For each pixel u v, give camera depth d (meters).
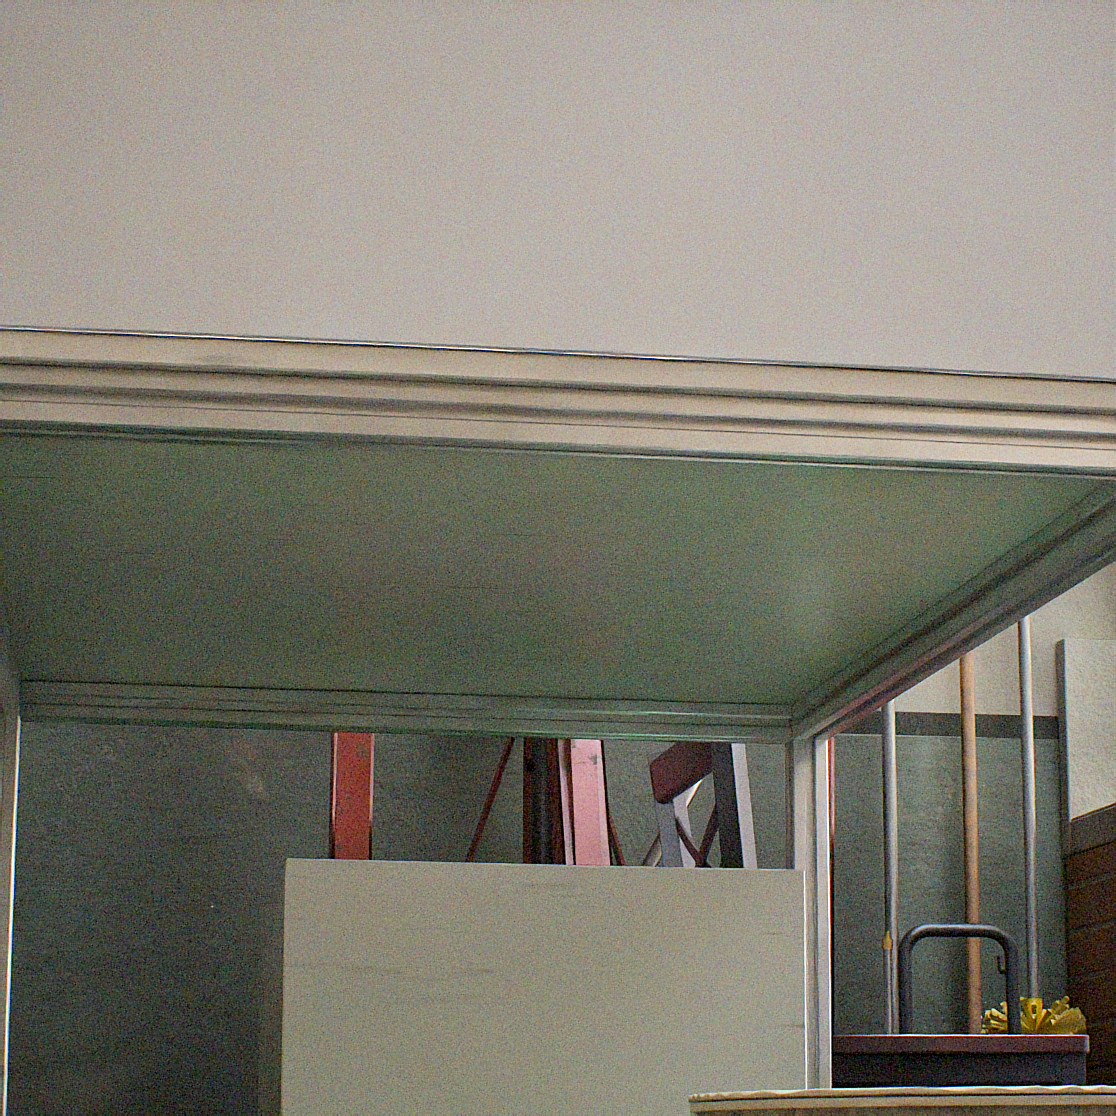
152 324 1.757
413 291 1.786
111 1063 4.170
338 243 1.786
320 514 2.158
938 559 2.301
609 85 1.837
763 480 2.044
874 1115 1.291
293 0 1.818
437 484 2.062
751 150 1.842
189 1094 4.178
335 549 2.279
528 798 4.138
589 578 2.383
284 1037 2.019
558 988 2.056
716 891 2.089
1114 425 1.855
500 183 1.811
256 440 1.792
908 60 1.873
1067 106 1.883
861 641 2.657
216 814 4.276
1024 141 1.873
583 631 2.616
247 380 1.774
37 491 2.089
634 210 1.820
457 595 2.457
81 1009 4.180
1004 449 1.839
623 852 4.364
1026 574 2.219
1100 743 4.483
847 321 1.826
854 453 1.823
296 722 2.930
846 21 1.873
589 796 3.847
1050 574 2.172
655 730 2.985
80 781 4.254
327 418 1.777
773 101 1.852
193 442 1.795
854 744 4.461
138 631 2.631
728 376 1.811
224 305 1.766
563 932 2.065
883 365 1.823
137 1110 4.161
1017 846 4.467
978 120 1.871
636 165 1.828
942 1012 4.389
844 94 1.861
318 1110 2.011
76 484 2.067
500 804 4.350
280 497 2.104
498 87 1.825
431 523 2.186
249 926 4.247
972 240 1.851
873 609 2.506
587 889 2.075
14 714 2.878
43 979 4.181
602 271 1.808
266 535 2.230
